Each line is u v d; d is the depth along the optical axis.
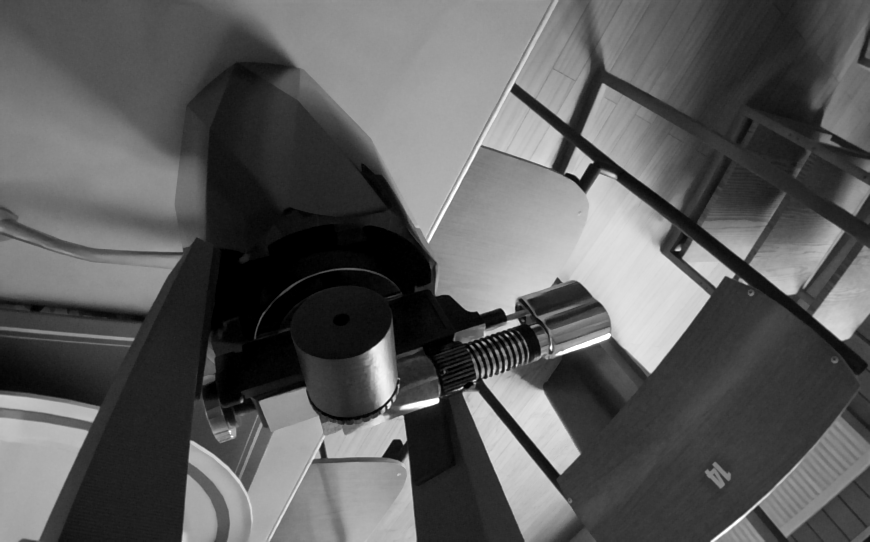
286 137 0.119
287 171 0.107
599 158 0.750
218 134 0.125
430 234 0.244
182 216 0.125
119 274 0.195
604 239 1.494
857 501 2.011
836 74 1.459
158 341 0.074
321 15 0.168
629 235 1.528
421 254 0.112
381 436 1.668
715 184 1.543
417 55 0.189
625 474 0.697
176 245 0.198
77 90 0.152
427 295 0.112
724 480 0.599
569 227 0.722
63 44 0.143
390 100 0.196
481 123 0.217
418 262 0.114
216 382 0.095
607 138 1.260
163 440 0.065
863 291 1.311
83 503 0.053
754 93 1.366
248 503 0.272
